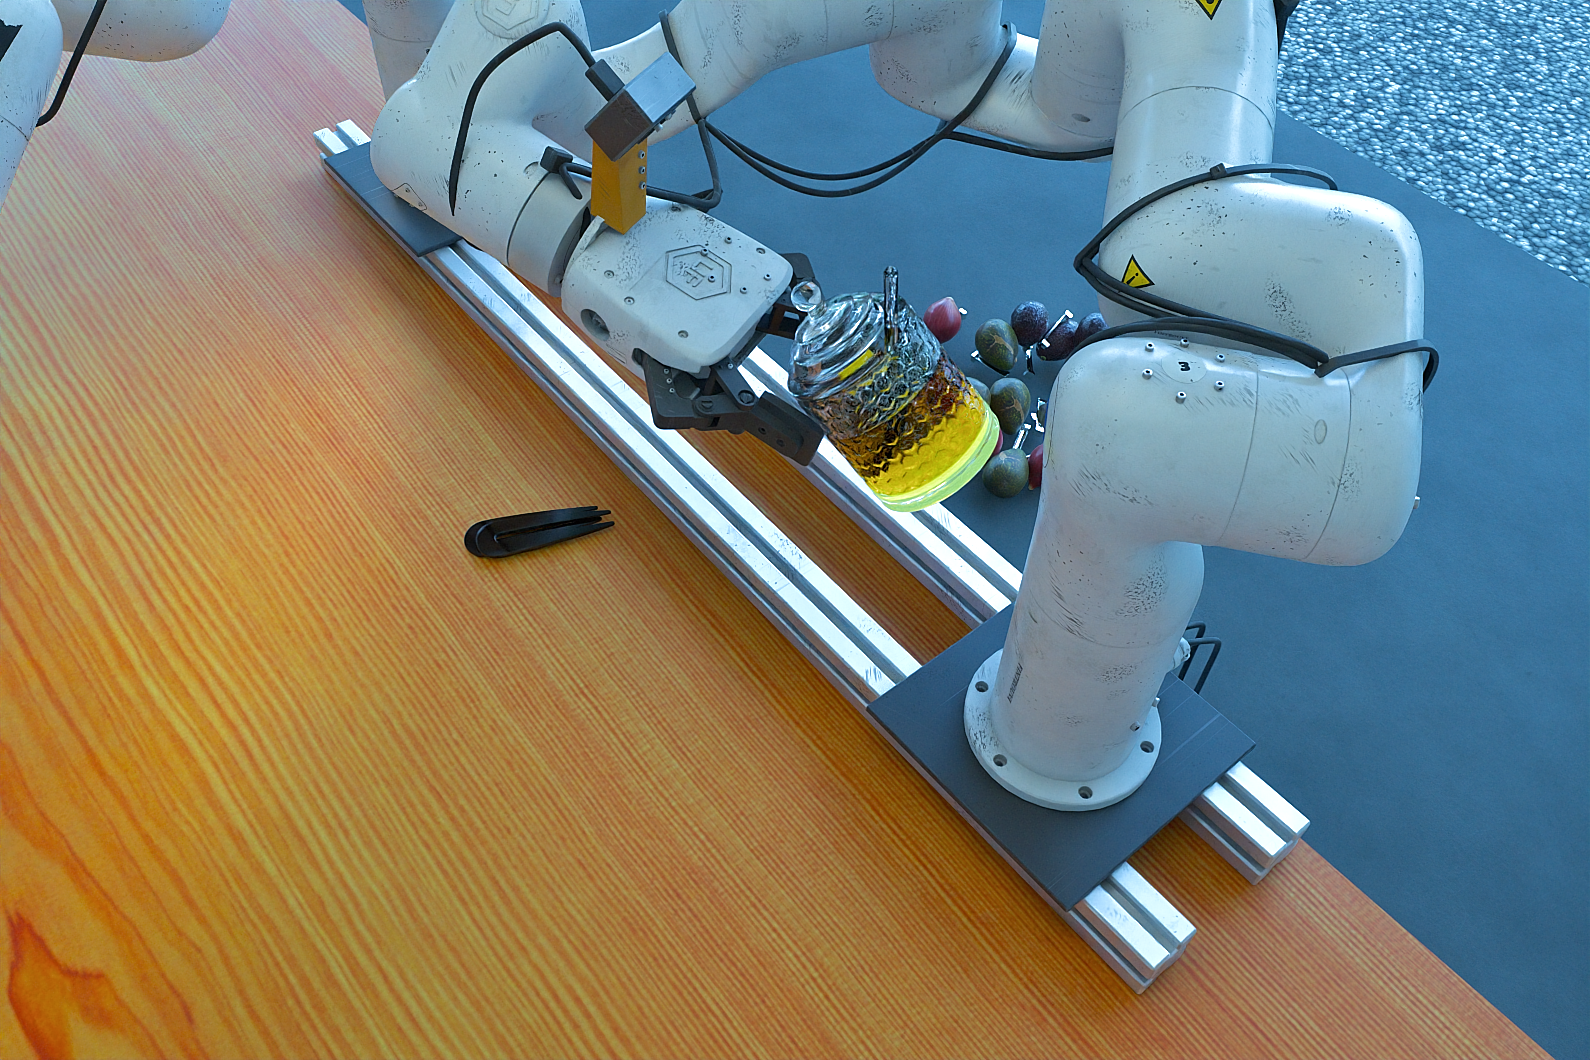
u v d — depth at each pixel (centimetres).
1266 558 212.5
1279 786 185.3
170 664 91.1
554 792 85.4
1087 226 268.8
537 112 75.5
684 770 86.7
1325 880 82.8
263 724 88.1
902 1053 75.2
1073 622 69.3
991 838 83.0
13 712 88.2
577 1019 75.9
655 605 95.5
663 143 284.1
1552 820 182.9
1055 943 79.7
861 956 78.8
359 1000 76.3
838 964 78.5
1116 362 60.9
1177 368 60.2
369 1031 75.2
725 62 79.4
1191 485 59.7
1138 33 71.4
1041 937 79.9
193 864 81.5
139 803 84.1
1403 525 59.8
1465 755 189.4
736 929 79.7
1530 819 182.9
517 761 86.8
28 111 70.8
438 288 117.9
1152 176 66.8
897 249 262.2
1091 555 64.6
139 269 118.5
